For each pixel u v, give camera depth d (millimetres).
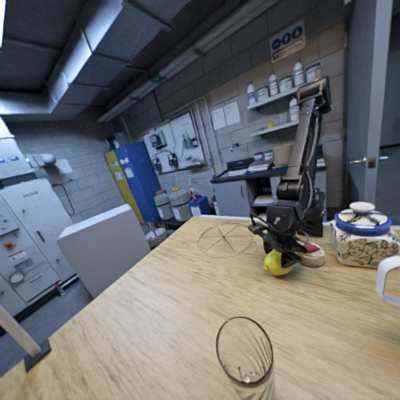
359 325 350
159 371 374
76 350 476
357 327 348
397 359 292
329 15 1400
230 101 2103
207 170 2737
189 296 539
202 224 990
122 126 3433
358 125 1093
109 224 1877
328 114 1659
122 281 706
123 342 459
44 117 2397
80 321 570
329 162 1816
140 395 345
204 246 775
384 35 719
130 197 3555
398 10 3178
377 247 422
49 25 1416
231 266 609
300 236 654
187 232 950
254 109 1995
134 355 420
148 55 2234
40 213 2066
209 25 1888
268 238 500
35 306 2037
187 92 2363
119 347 450
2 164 1943
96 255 1861
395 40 3455
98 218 1964
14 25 1330
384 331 331
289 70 1680
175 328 455
